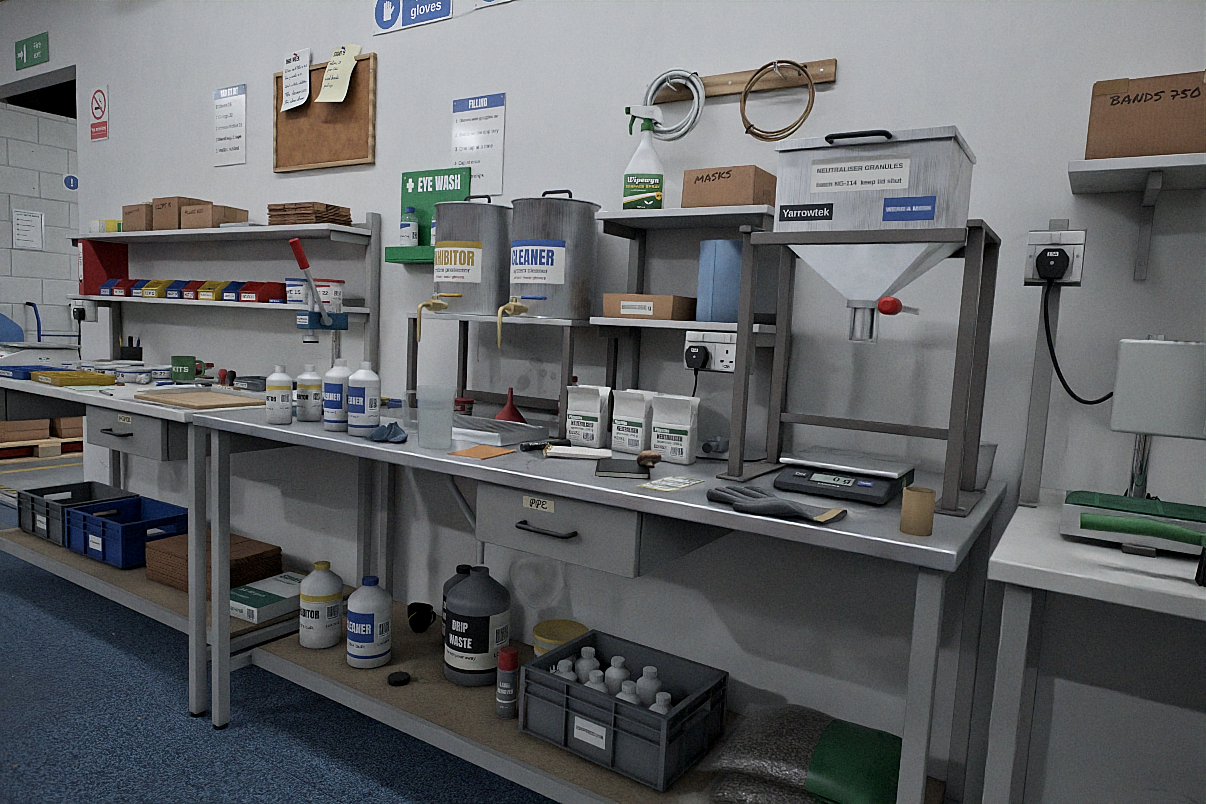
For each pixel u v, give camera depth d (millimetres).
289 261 2945
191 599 2240
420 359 2605
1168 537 1005
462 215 2130
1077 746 1639
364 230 2605
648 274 2121
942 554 1102
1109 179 1425
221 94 3104
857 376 1837
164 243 3399
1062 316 1606
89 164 3707
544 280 1997
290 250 2938
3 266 6480
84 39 3661
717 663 2080
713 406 2041
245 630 2416
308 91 2795
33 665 2544
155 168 3402
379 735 2225
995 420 1685
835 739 1577
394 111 2600
